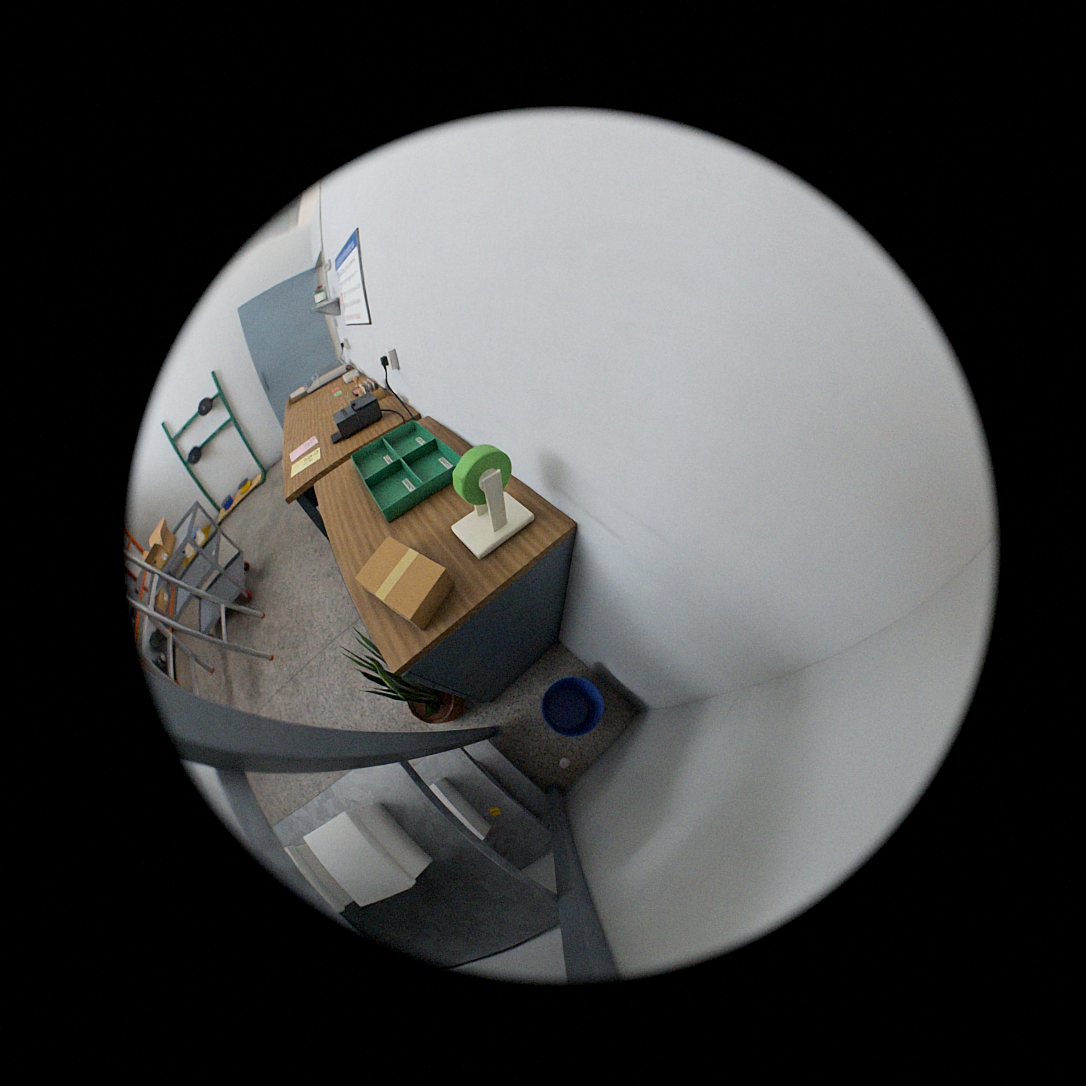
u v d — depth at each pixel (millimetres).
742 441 260
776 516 276
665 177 86
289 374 1624
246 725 81
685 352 242
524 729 1099
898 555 153
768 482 262
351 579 490
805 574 276
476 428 683
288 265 761
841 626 253
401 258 397
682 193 96
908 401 83
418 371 727
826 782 128
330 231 459
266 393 1503
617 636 821
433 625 456
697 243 139
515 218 211
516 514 584
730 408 247
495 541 543
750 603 378
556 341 348
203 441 1094
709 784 321
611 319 271
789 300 124
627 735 985
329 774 772
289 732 125
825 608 268
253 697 855
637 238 169
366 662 561
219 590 1059
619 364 311
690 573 448
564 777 974
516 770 882
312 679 1058
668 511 409
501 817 503
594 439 429
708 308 188
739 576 370
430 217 257
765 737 301
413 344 643
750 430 245
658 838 279
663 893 145
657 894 148
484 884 196
